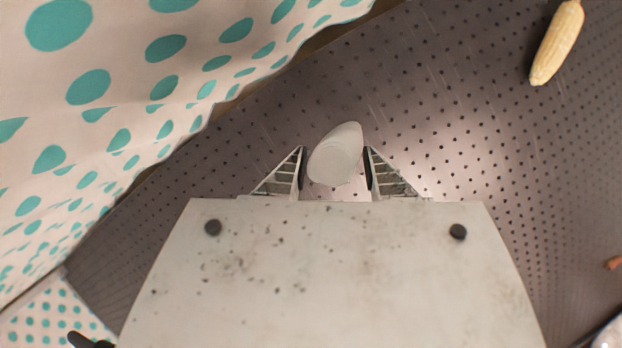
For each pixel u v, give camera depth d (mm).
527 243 379
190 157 386
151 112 219
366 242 73
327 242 74
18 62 53
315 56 321
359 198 382
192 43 142
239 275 67
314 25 274
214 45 160
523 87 297
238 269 69
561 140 312
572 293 412
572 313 434
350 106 339
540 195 348
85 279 543
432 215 79
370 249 71
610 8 208
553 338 468
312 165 128
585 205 341
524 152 329
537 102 300
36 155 107
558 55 237
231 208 88
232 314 58
